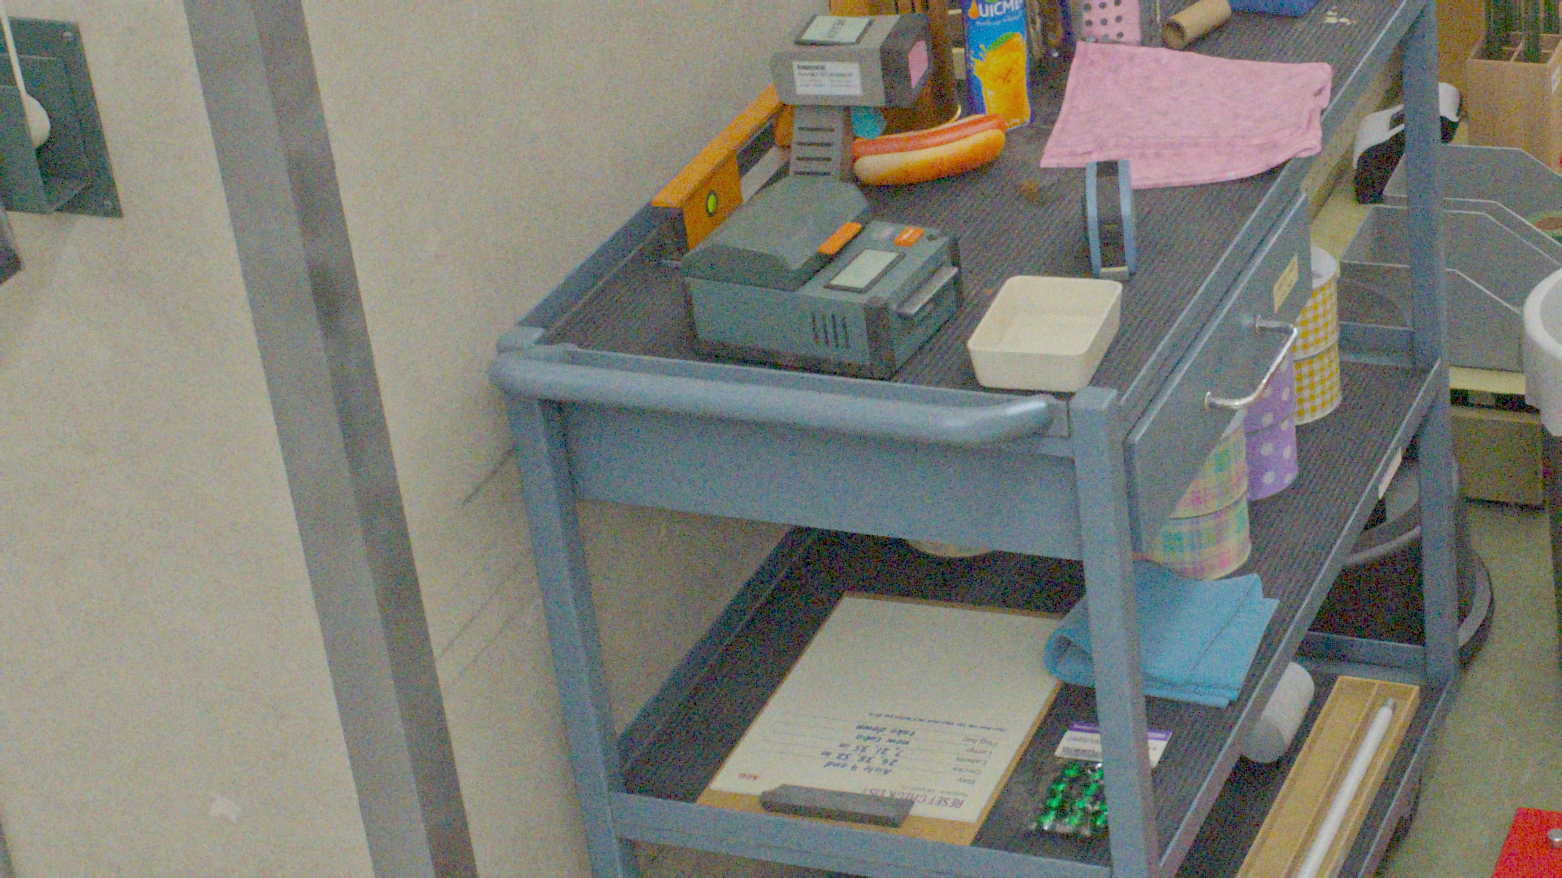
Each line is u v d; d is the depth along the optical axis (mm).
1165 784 2487
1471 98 4069
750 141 2763
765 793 2471
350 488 2235
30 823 2496
